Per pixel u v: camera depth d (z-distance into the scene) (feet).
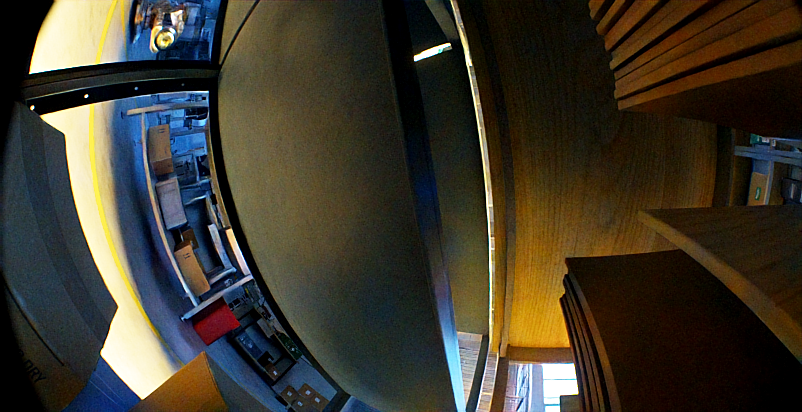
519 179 1.232
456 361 0.502
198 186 6.197
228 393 0.356
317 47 0.320
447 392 0.627
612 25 0.173
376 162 0.370
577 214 1.139
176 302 2.132
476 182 1.572
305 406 5.696
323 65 0.333
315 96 0.370
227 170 0.786
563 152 1.051
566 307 0.616
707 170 0.480
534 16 0.750
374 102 0.326
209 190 7.066
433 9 0.739
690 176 0.600
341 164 0.407
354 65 0.310
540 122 1.045
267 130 0.488
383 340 0.617
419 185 0.299
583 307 0.462
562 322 1.448
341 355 0.911
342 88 0.338
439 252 0.376
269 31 0.349
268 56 0.386
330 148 0.404
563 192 1.136
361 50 0.292
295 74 0.370
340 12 0.267
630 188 0.905
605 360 0.245
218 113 0.684
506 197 1.128
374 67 0.298
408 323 0.516
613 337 0.277
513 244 1.210
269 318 10.085
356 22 0.269
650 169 0.787
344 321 0.684
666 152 0.678
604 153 0.927
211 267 6.991
